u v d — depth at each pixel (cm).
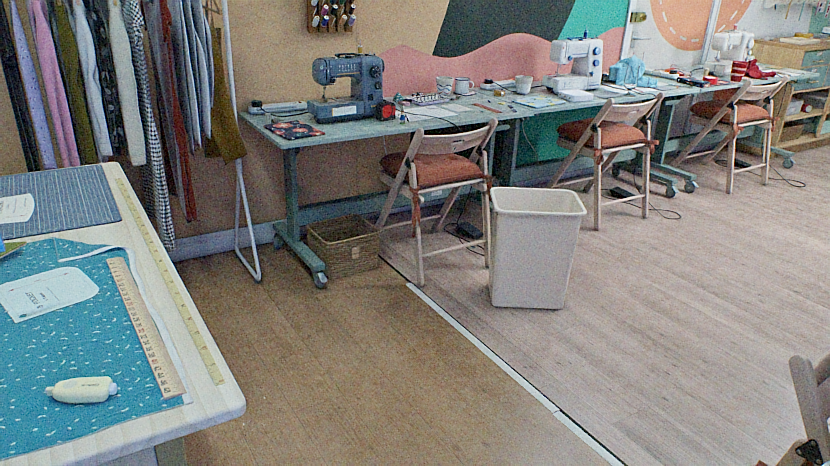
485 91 369.8
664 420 224.8
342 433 213.6
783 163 495.2
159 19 240.1
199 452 203.6
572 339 269.3
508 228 271.6
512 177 380.4
